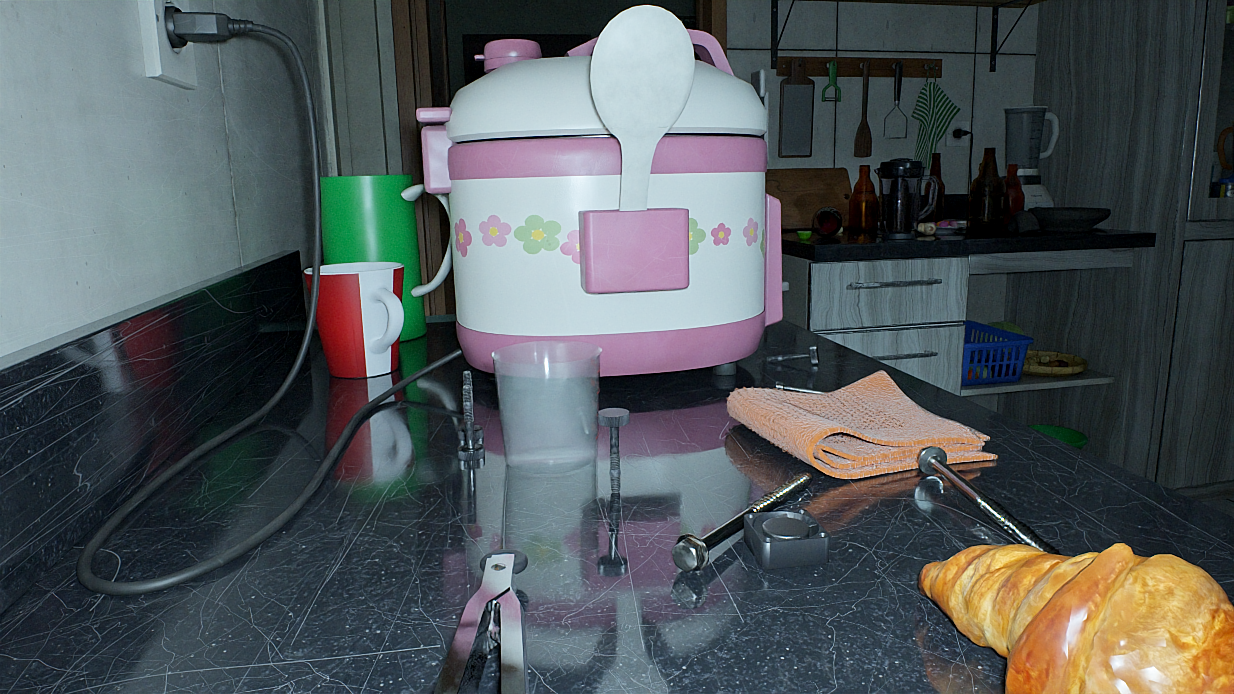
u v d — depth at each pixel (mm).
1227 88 2627
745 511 386
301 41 1124
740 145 634
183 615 320
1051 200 2436
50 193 418
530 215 604
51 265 415
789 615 311
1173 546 355
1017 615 250
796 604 319
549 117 587
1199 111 2047
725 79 630
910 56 2513
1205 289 2164
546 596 331
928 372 2101
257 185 847
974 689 262
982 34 2543
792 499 424
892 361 2074
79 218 449
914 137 2571
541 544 379
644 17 492
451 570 355
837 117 2509
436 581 346
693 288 634
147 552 377
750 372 701
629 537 384
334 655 291
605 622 310
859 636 295
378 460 501
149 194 554
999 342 2192
